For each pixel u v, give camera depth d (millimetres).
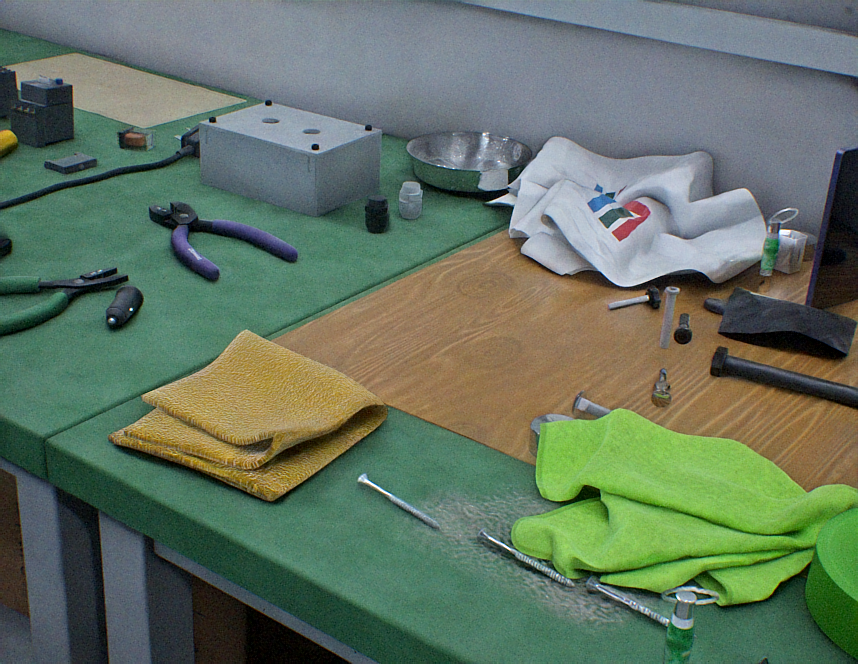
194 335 1121
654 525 839
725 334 1161
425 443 971
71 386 1027
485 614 788
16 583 1699
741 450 951
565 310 1203
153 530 904
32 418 979
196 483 907
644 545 824
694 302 1234
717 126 1428
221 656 1507
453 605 795
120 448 945
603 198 1294
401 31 1652
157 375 1051
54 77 1860
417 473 932
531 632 775
